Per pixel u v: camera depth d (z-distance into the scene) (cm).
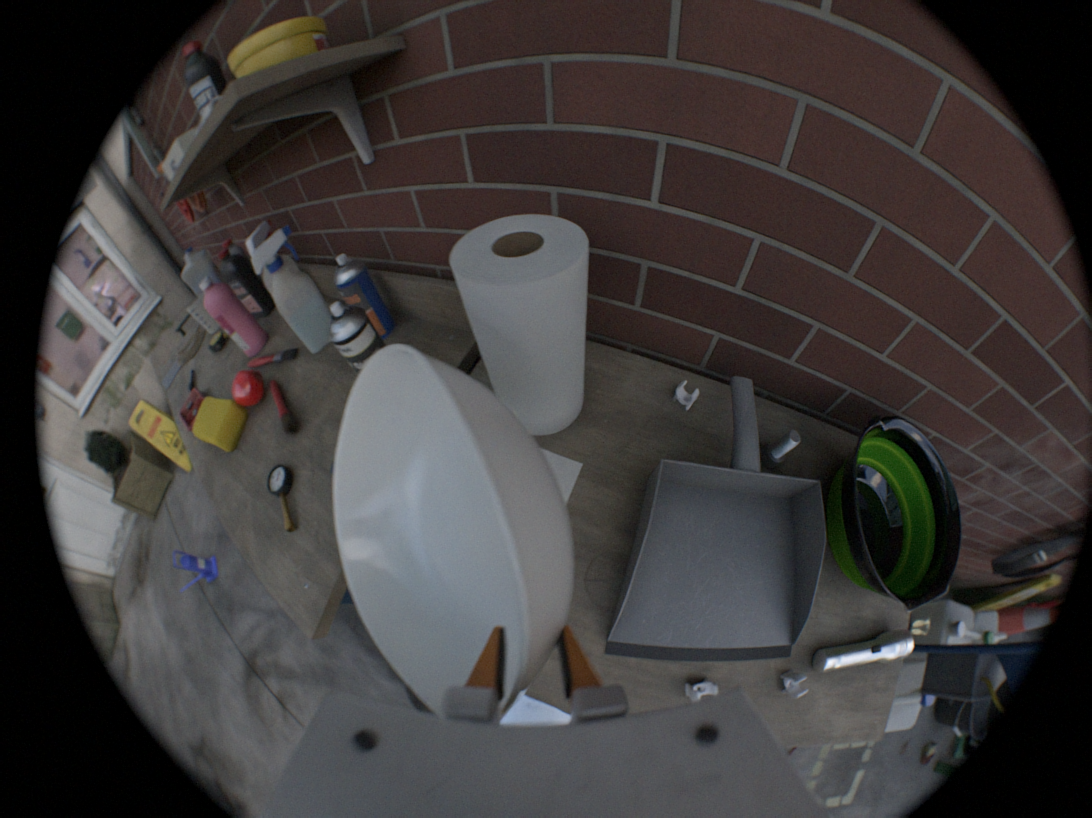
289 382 51.6
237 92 7.4
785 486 30.9
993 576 44.6
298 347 57.0
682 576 30.3
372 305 49.2
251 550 33.2
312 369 53.0
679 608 28.4
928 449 24.8
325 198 40.5
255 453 42.9
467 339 54.3
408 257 48.4
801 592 26.2
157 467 105.4
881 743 42.9
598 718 6.4
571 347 28.7
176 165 18.8
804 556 27.8
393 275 50.6
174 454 112.8
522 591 8.3
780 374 38.5
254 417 47.3
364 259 52.8
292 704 65.8
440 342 54.3
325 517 37.7
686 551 31.7
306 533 36.0
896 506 29.1
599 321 45.7
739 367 41.2
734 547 31.4
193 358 61.3
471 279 20.9
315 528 36.6
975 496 30.0
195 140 10.7
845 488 26.1
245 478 40.1
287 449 43.5
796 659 23.1
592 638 27.5
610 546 32.8
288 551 34.2
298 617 29.0
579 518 34.6
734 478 31.5
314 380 51.4
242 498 37.9
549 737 5.1
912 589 18.7
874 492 32.0
